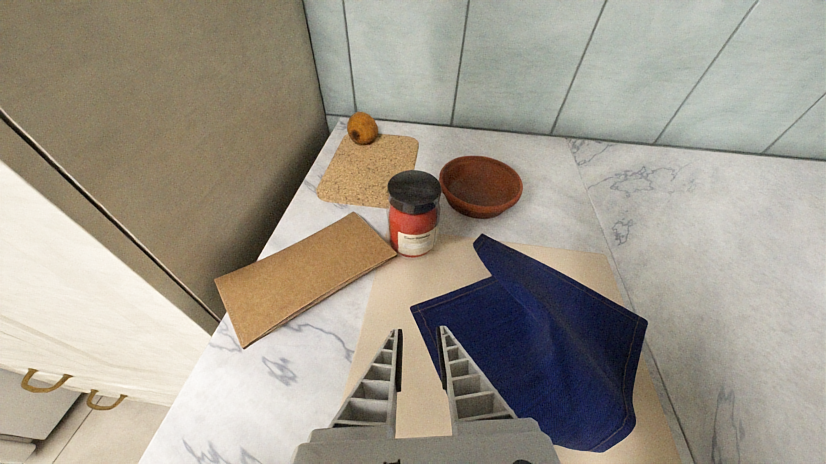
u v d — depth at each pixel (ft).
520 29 1.564
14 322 1.493
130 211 0.810
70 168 0.667
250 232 1.360
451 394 0.360
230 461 0.810
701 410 0.924
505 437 0.239
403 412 0.892
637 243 1.370
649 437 0.868
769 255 1.344
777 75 1.569
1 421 2.752
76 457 3.108
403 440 0.243
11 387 2.794
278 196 1.566
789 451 0.860
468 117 1.955
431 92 1.866
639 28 1.497
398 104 1.951
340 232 1.279
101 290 1.021
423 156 1.777
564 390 0.853
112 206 0.763
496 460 0.224
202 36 0.977
